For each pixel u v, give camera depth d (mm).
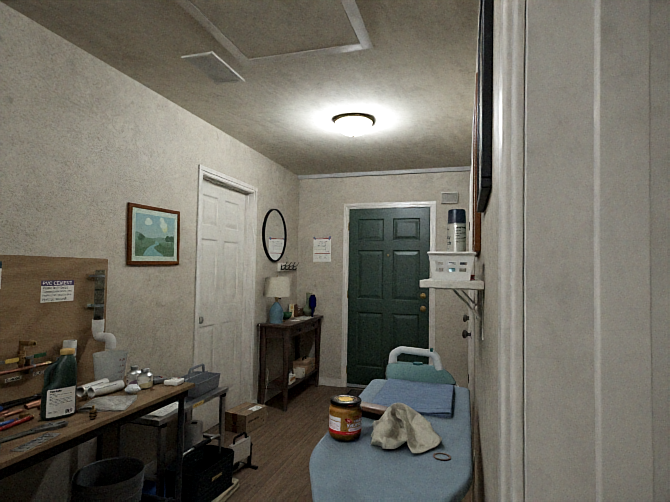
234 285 3896
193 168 3163
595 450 309
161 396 1945
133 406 1801
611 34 309
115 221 2466
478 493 1442
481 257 1245
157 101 2795
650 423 293
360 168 4718
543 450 321
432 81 2542
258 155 4148
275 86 2649
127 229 2547
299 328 4275
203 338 3441
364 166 4625
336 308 4965
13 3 1879
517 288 335
